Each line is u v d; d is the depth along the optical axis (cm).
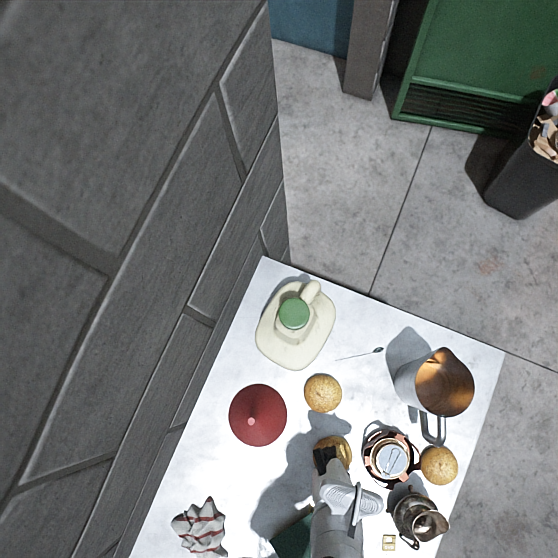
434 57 151.4
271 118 57.9
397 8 155.8
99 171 27.0
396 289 173.4
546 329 165.5
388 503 74.9
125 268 35.0
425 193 183.2
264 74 48.6
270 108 55.7
